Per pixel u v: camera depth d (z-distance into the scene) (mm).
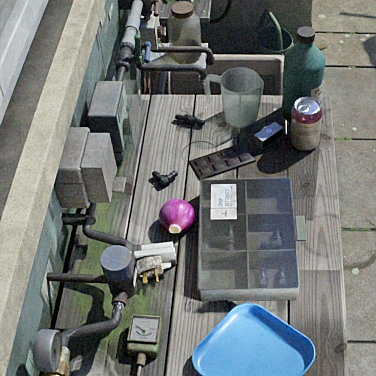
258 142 1528
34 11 1332
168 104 1659
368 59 3028
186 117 1600
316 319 1258
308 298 1289
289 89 1517
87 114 1410
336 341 1226
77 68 1337
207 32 3017
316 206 1429
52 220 1266
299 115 1453
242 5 2892
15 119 1219
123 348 1246
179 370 1211
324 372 1188
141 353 1212
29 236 1077
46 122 1208
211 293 1275
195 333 1257
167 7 2429
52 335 1049
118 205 1466
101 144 1273
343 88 2914
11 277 1002
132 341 1219
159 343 1231
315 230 1390
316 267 1332
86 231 1302
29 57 1333
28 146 1172
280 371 1193
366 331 2168
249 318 1267
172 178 1491
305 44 1438
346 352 1210
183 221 1374
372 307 2223
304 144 1505
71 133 1289
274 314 1272
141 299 1312
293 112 1466
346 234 2422
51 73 1296
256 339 1238
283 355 1213
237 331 1251
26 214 1075
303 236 1323
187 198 1466
